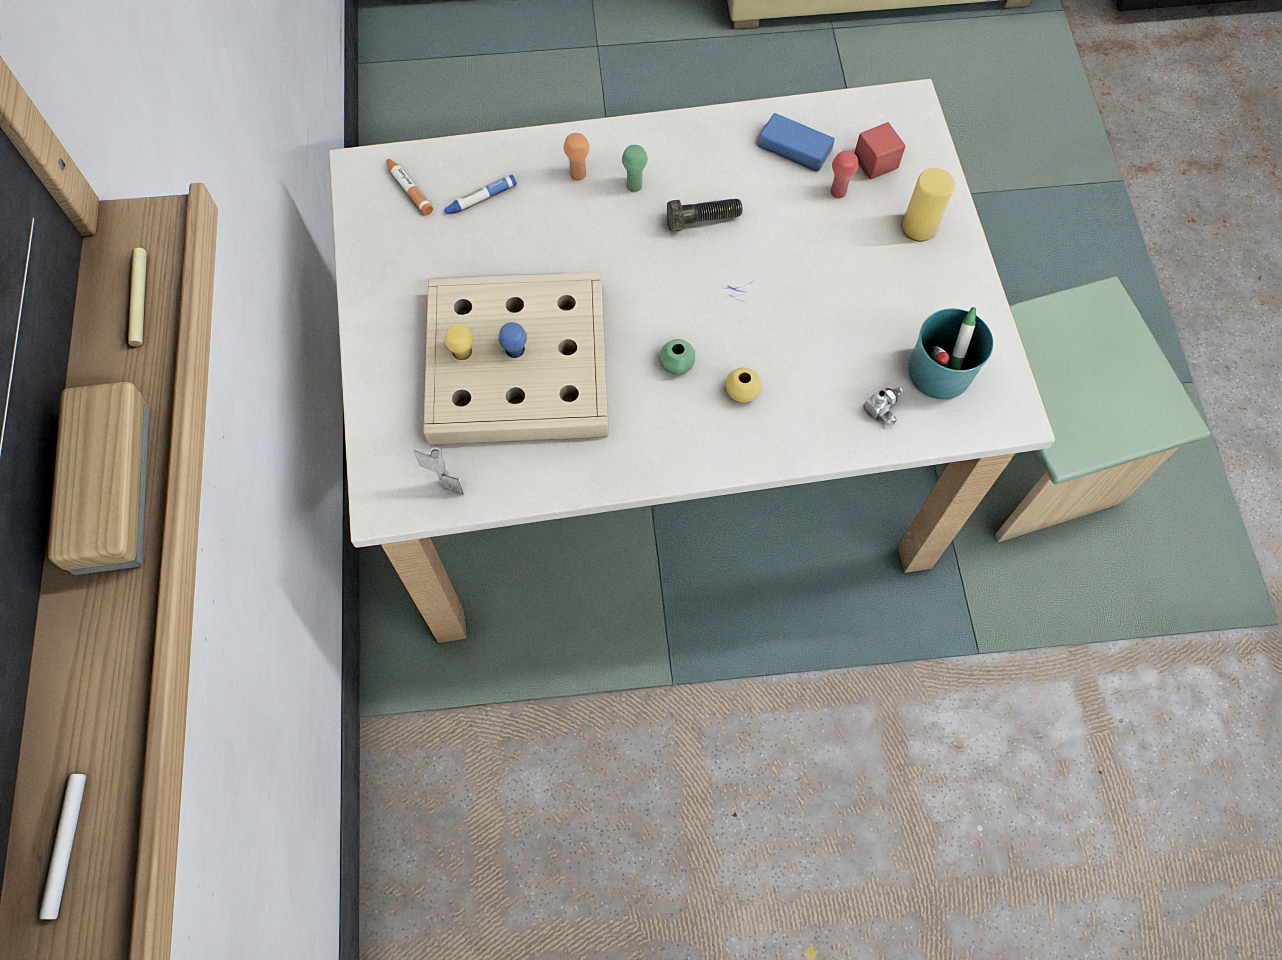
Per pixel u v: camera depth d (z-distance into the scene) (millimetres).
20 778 676
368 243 1413
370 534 1251
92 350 798
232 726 1117
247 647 1186
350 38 2134
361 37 2221
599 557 1772
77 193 813
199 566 1065
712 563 1769
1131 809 1622
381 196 1444
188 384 774
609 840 1599
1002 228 2040
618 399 1324
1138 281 1994
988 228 2040
